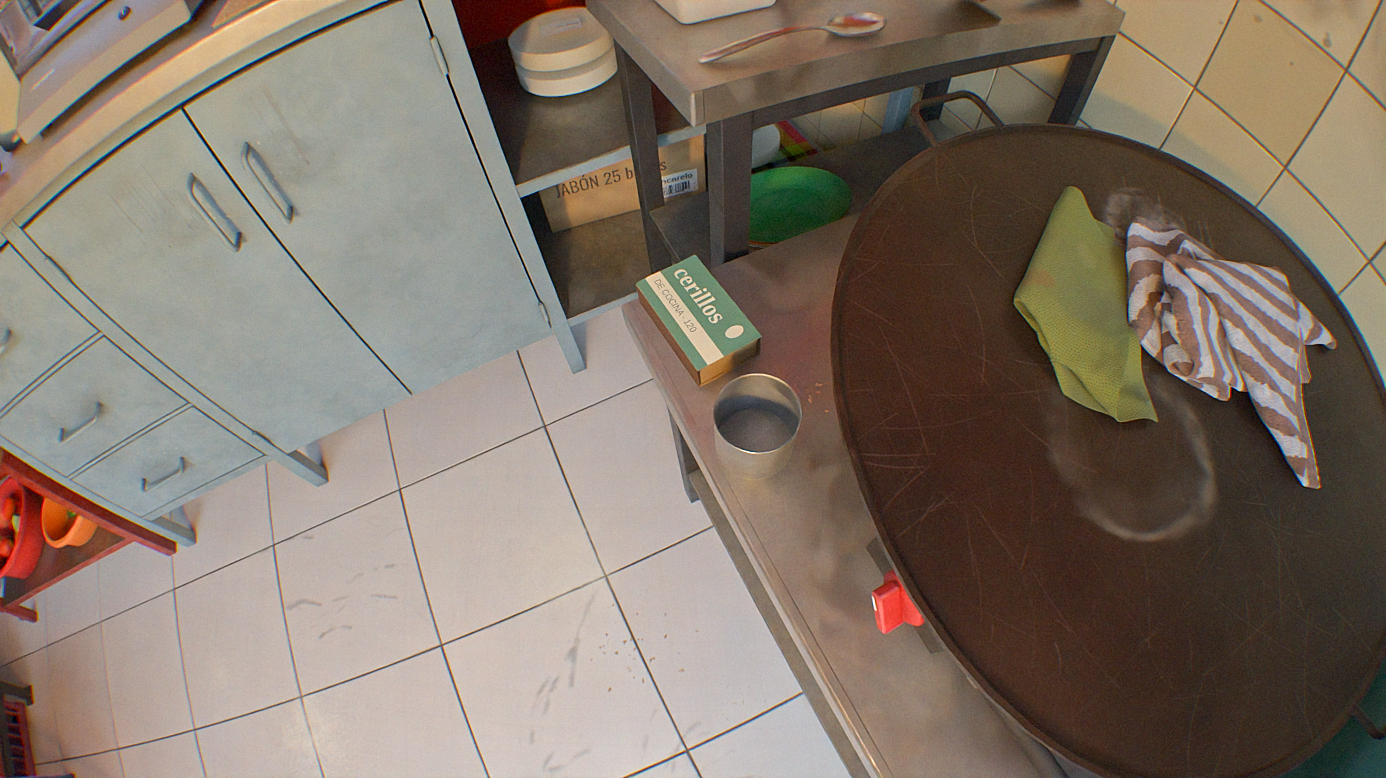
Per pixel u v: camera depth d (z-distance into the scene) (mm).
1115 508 292
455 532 1043
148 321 601
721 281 574
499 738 843
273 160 561
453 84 616
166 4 389
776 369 518
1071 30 536
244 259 633
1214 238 408
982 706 359
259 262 651
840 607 407
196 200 507
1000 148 465
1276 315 328
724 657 917
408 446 1143
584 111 878
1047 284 352
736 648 924
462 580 993
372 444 1146
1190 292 320
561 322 1070
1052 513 294
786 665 905
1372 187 337
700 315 515
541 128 859
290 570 994
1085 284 370
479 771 810
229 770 755
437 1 526
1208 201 435
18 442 548
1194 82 512
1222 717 216
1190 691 229
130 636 877
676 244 818
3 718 559
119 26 374
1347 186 370
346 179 636
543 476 1102
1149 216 421
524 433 1153
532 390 1209
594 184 1128
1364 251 373
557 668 910
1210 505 286
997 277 385
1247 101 455
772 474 462
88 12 358
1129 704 232
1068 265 367
